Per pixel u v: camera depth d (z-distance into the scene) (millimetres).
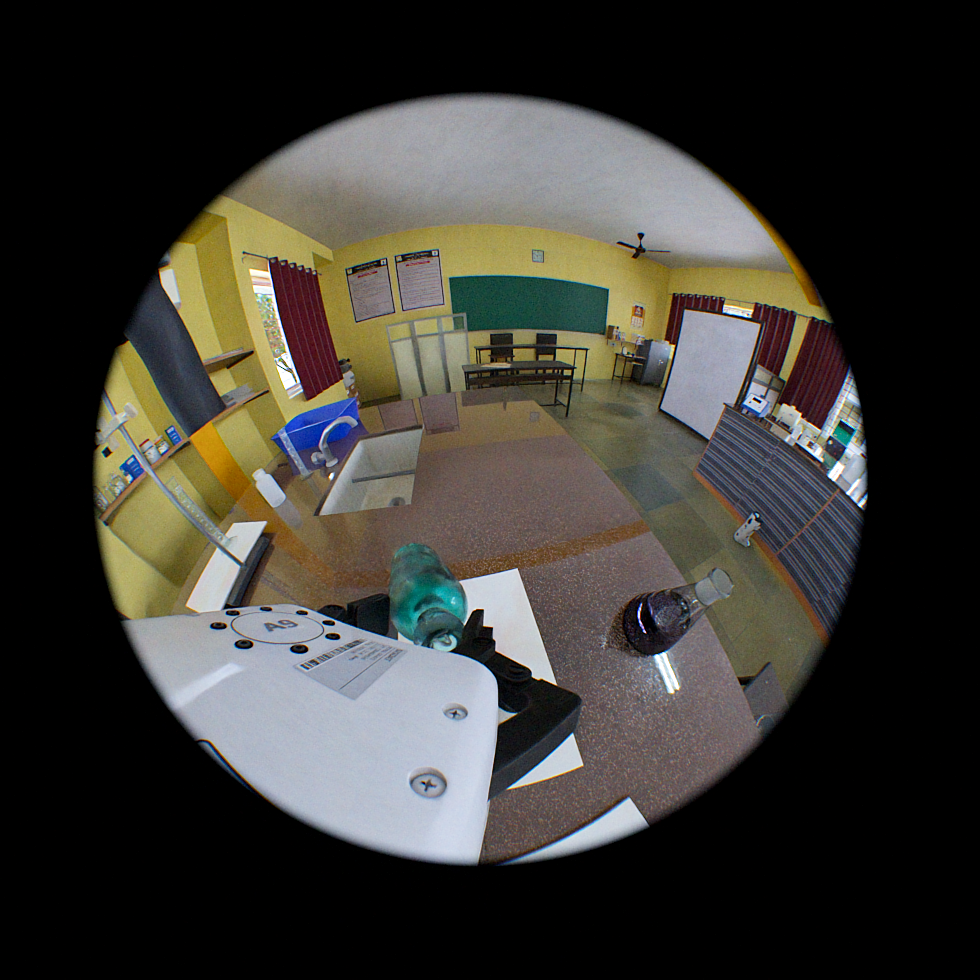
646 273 2935
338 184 740
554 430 730
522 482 527
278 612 50
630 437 2396
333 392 2974
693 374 2215
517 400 988
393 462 942
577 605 287
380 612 116
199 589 231
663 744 92
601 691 180
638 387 4381
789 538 630
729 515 1249
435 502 493
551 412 3041
